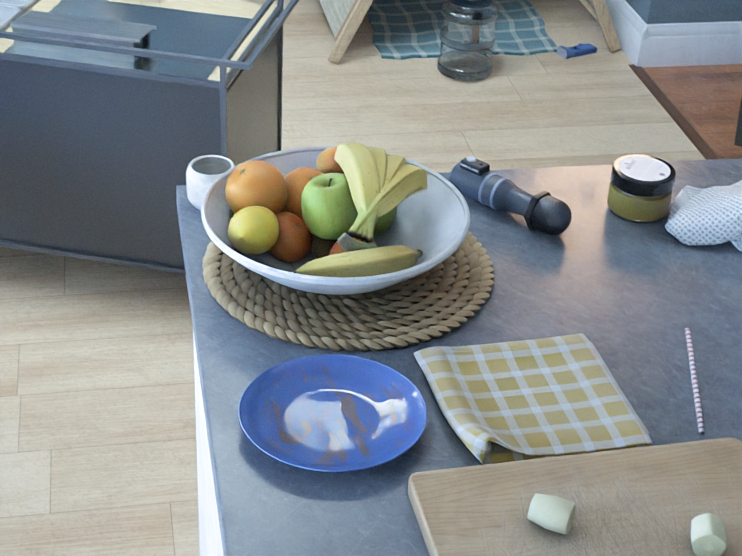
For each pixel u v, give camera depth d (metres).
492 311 1.665
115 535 2.620
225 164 1.854
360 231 1.608
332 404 1.488
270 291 1.664
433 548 1.288
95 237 3.226
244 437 1.444
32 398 2.962
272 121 3.418
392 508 1.361
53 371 3.046
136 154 3.083
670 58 4.609
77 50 3.029
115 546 2.596
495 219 1.854
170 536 2.625
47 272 3.383
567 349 1.586
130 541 2.609
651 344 1.621
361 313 1.635
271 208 1.675
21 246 3.271
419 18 4.871
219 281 1.678
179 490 2.735
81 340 3.149
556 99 4.363
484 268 1.731
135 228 3.189
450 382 1.513
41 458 2.798
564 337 1.609
